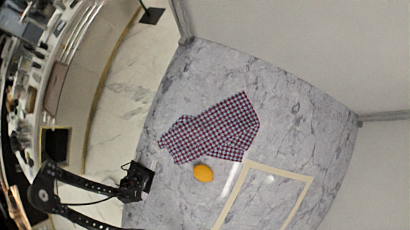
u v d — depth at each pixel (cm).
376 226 21.2
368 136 56.6
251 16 43.4
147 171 62.8
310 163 66.2
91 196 137.0
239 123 66.7
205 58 70.5
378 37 19.3
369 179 43.6
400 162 25.7
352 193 51.4
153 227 62.1
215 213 63.7
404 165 22.2
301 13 31.9
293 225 62.5
